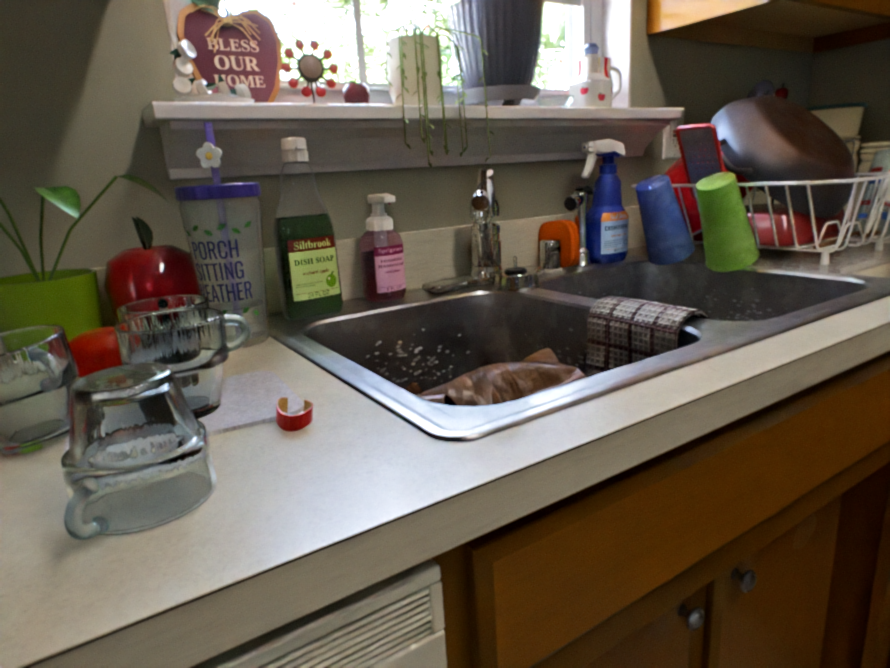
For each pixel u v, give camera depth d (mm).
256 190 712
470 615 447
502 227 1141
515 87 1012
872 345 674
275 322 849
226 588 300
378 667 374
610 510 491
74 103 756
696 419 505
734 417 539
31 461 454
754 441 601
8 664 257
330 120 857
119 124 787
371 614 366
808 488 691
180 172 825
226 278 705
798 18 1382
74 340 633
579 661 541
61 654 263
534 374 753
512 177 1159
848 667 1071
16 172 737
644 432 468
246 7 891
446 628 441
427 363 955
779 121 1074
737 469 593
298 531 342
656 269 1197
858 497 1000
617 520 499
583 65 1155
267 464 426
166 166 824
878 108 1546
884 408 772
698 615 742
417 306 929
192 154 810
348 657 361
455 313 971
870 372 733
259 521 354
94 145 776
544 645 477
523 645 463
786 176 1038
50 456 461
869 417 750
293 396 548
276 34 928
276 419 488
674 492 539
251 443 463
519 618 454
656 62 1317
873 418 758
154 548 334
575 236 1128
